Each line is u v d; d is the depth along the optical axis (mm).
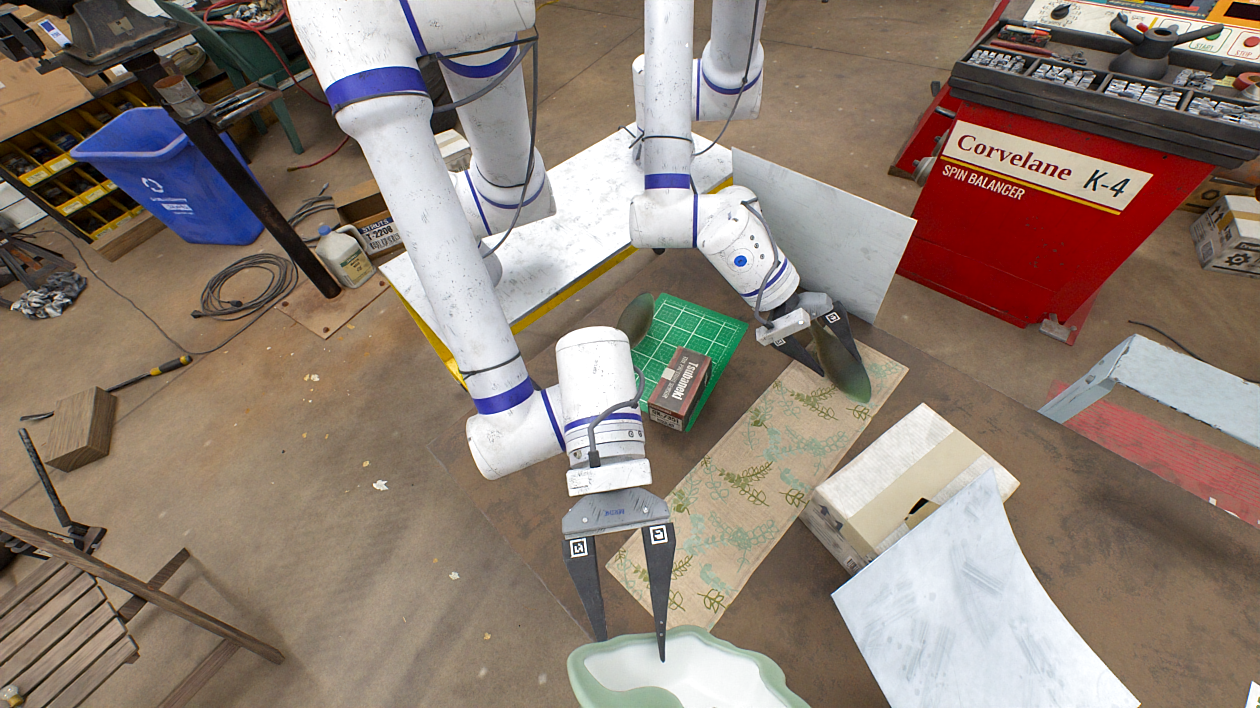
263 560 1567
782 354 1043
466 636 1389
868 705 685
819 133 2693
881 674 622
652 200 913
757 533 832
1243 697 655
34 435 1942
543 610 1411
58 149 2373
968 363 1765
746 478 890
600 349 619
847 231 923
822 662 718
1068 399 867
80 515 1718
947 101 2074
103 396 1958
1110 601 732
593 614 549
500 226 1166
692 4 848
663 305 1150
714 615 765
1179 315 1807
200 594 1522
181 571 1570
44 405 2029
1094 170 1390
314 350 2078
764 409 969
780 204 996
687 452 930
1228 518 783
